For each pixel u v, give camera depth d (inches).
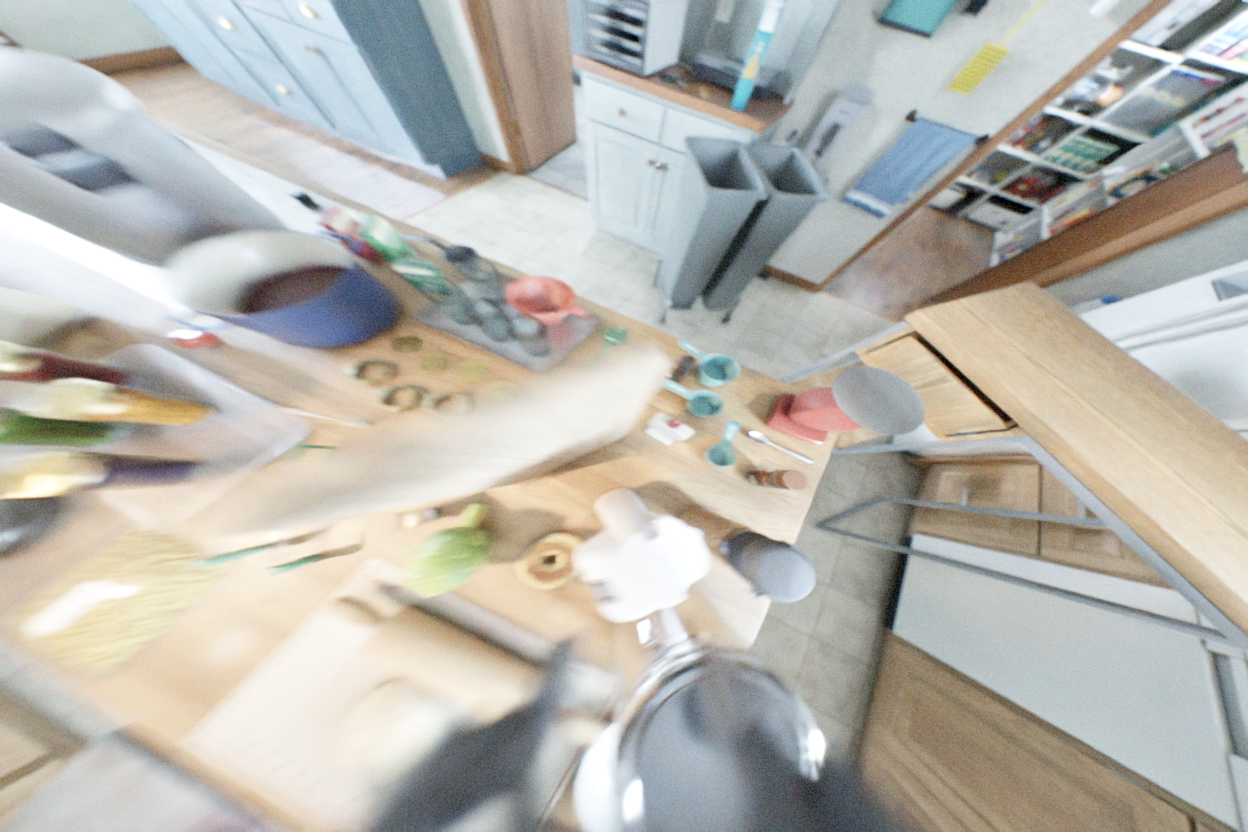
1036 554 36.23
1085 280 52.85
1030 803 26.16
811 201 39.25
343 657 13.19
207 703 12.18
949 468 52.55
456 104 73.26
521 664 13.07
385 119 68.94
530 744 2.64
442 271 23.59
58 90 13.42
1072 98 81.26
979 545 42.05
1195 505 19.10
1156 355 34.48
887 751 35.59
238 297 18.20
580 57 44.98
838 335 73.91
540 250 74.55
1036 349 23.96
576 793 12.30
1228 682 22.88
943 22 36.13
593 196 68.46
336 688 12.74
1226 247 42.59
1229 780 20.52
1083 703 26.87
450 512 16.25
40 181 14.09
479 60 62.45
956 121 42.70
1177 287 37.17
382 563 14.84
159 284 20.00
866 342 29.52
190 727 11.85
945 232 101.51
